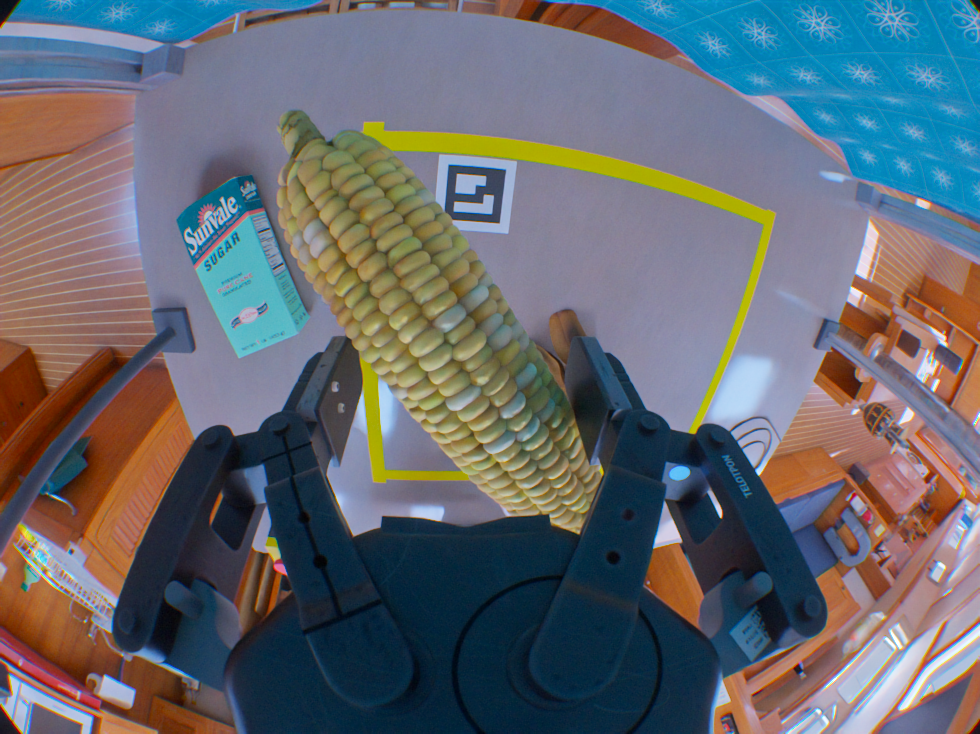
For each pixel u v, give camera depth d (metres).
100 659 0.493
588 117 0.303
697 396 0.513
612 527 0.055
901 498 2.134
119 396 0.911
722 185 0.349
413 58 0.253
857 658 0.934
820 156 0.325
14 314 0.723
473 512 0.575
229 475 0.068
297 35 0.215
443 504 0.555
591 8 0.320
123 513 0.632
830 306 0.466
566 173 0.332
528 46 0.258
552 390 0.111
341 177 0.081
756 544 0.054
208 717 0.817
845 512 1.740
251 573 1.398
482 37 0.249
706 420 0.546
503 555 0.056
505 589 0.051
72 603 0.492
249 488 0.073
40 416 0.570
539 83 0.281
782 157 0.329
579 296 0.405
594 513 0.057
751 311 0.447
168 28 0.135
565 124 0.305
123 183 0.725
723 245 0.390
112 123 0.497
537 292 0.396
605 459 0.092
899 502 2.088
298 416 0.078
